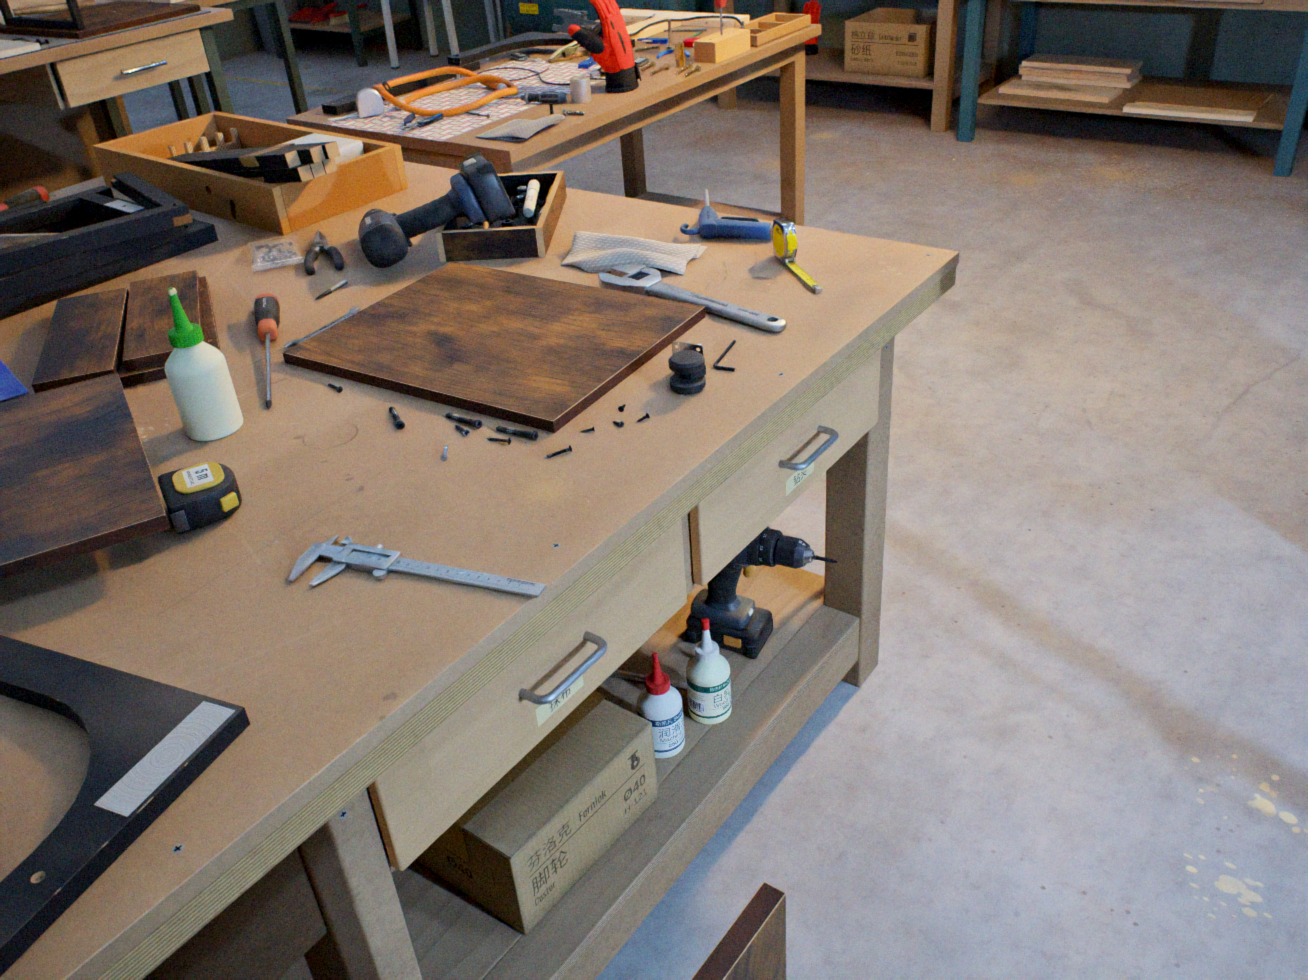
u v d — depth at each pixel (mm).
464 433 1186
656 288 1456
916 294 1441
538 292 1470
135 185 1795
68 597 994
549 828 1302
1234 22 4228
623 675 1687
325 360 1339
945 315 3055
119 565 1030
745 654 1716
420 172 2026
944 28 4311
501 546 1011
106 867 732
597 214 1761
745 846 1604
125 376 1344
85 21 3166
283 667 892
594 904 1361
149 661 910
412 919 1362
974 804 1638
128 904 708
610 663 1166
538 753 1385
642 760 1429
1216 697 1783
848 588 1764
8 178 3706
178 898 720
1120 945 1430
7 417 1190
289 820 784
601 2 2339
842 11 5109
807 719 1714
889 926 1478
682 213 1736
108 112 3816
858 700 1835
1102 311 3005
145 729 816
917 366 2814
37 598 996
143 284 1559
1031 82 4379
